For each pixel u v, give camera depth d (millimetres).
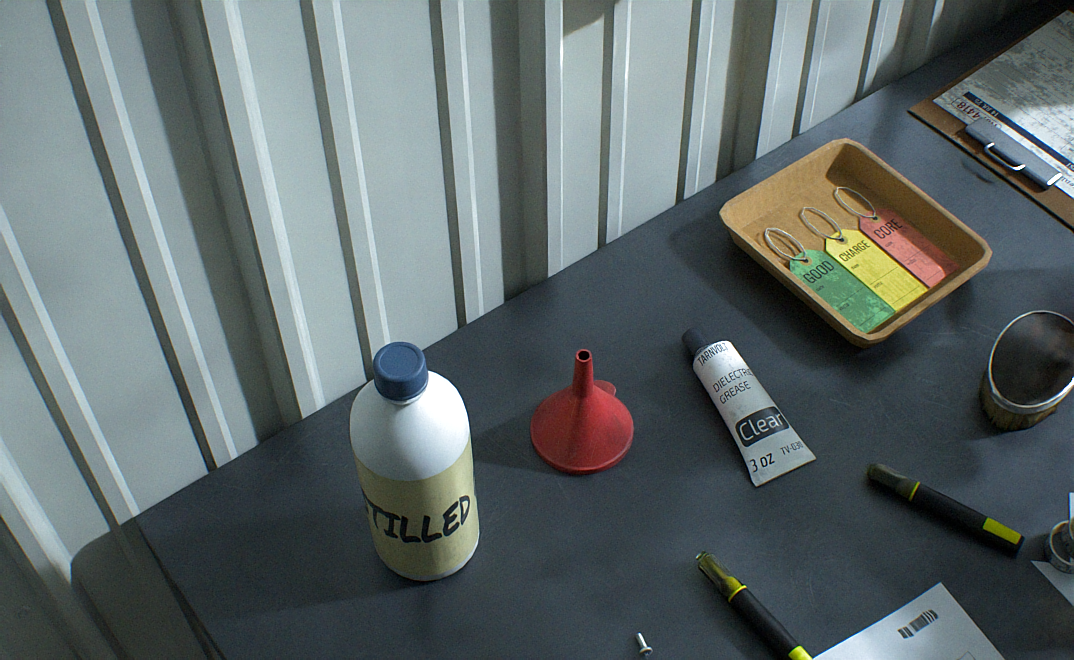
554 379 1083
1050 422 1042
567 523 995
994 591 944
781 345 1101
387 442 836
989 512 989
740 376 1043
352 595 959
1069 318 1113
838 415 1053
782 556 972
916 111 1287
